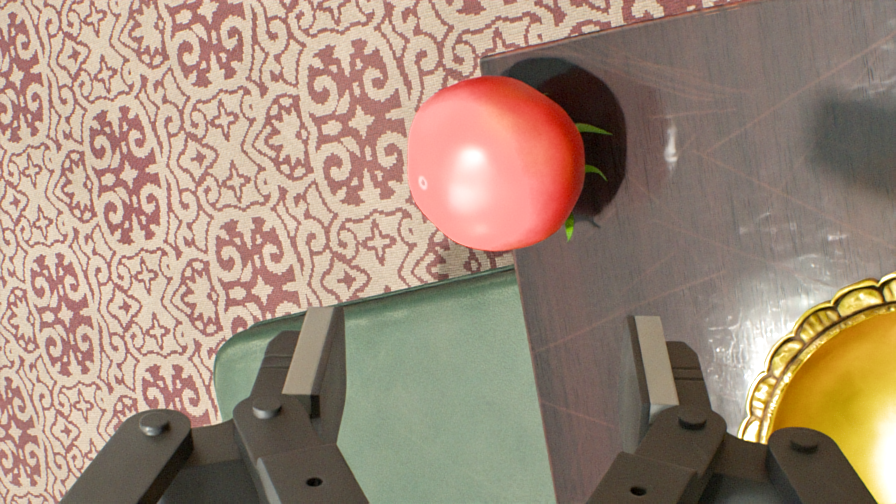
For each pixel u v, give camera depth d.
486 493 0.758
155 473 0.195
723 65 0.425
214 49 1.369
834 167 0.412
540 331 0.495
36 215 1.623
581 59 0.455
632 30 0.441
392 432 0.790
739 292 0.443
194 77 1.396
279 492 0.183
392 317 0.776
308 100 1.310
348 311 0.806
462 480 0.766
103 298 1.582
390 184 1.277
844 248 0.417
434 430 0.770
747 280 0.440
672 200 0.449
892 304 0.287
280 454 0.193
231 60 1.358
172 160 1.449
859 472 0.322
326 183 1.324
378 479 0.805
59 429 1.708
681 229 0.450
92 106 1.507
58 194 1.585
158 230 1.491
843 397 0.316
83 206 1.562
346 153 1.299
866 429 0.319
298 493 0.183
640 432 0.223
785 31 0.410
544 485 0.734
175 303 1.505
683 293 0.456
